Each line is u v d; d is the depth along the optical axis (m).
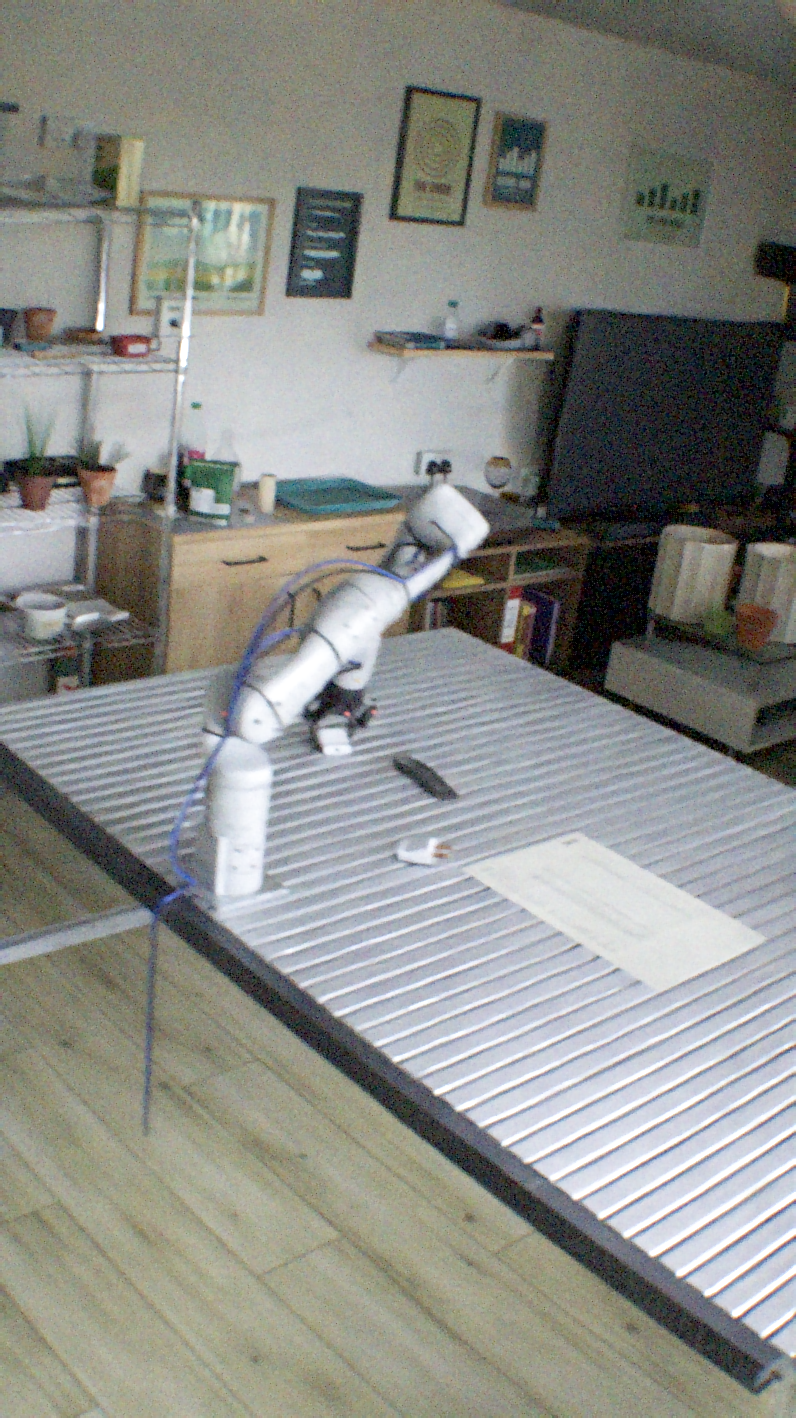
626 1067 1.763
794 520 5.942
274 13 3.744
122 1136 2.591
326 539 4.079
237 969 1.905
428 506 2.068
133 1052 2.844
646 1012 1.890
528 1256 2.424
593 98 4.695
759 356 5.519
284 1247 2.372
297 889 2.090
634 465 5.227
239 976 1.903
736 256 5.554
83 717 2.576
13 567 3.886
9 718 2.534
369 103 4.087
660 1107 1.690
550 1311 2.298
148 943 3.242
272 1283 2.285
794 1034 1.875
